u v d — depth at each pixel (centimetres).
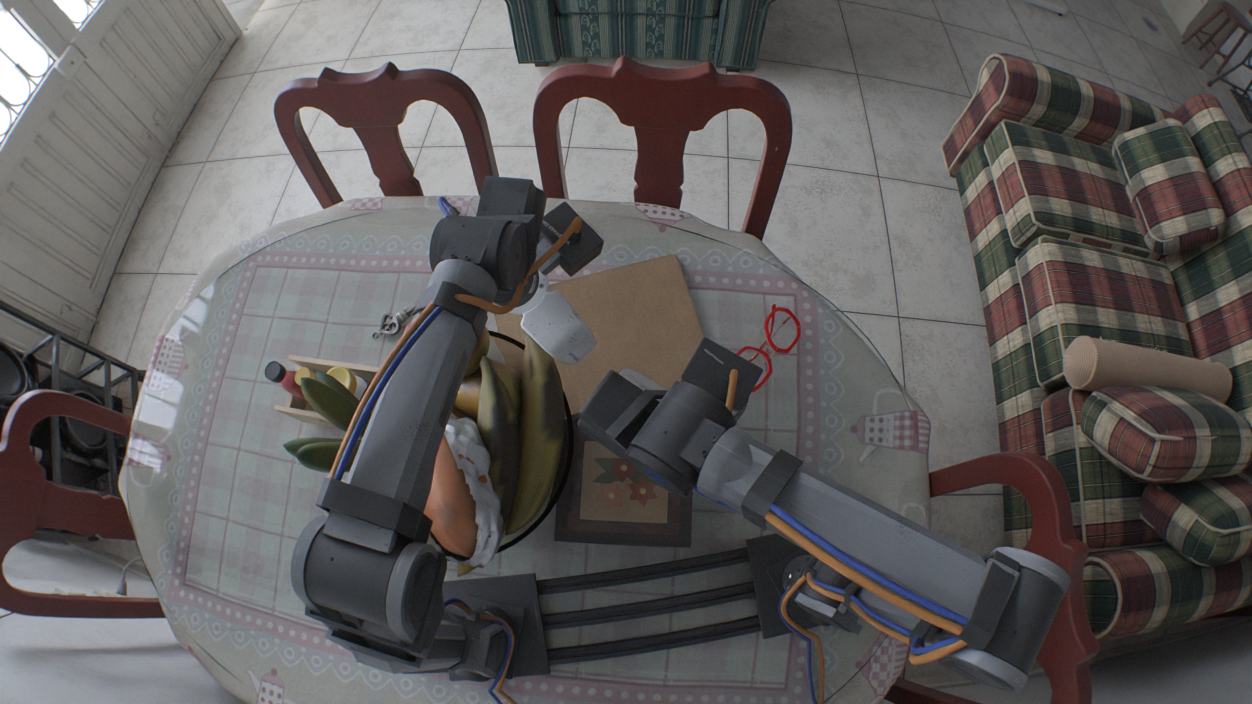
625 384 46.9
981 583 28.6
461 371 39.7
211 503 73.4
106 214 168.8
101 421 72.4
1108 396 99.4
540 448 60.3
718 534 73.2
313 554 29.5
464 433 56.7
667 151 84.9
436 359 37.7
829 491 34.9
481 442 57.5
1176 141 115.1
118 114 162.3
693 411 39.8
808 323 83.7
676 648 67.8
